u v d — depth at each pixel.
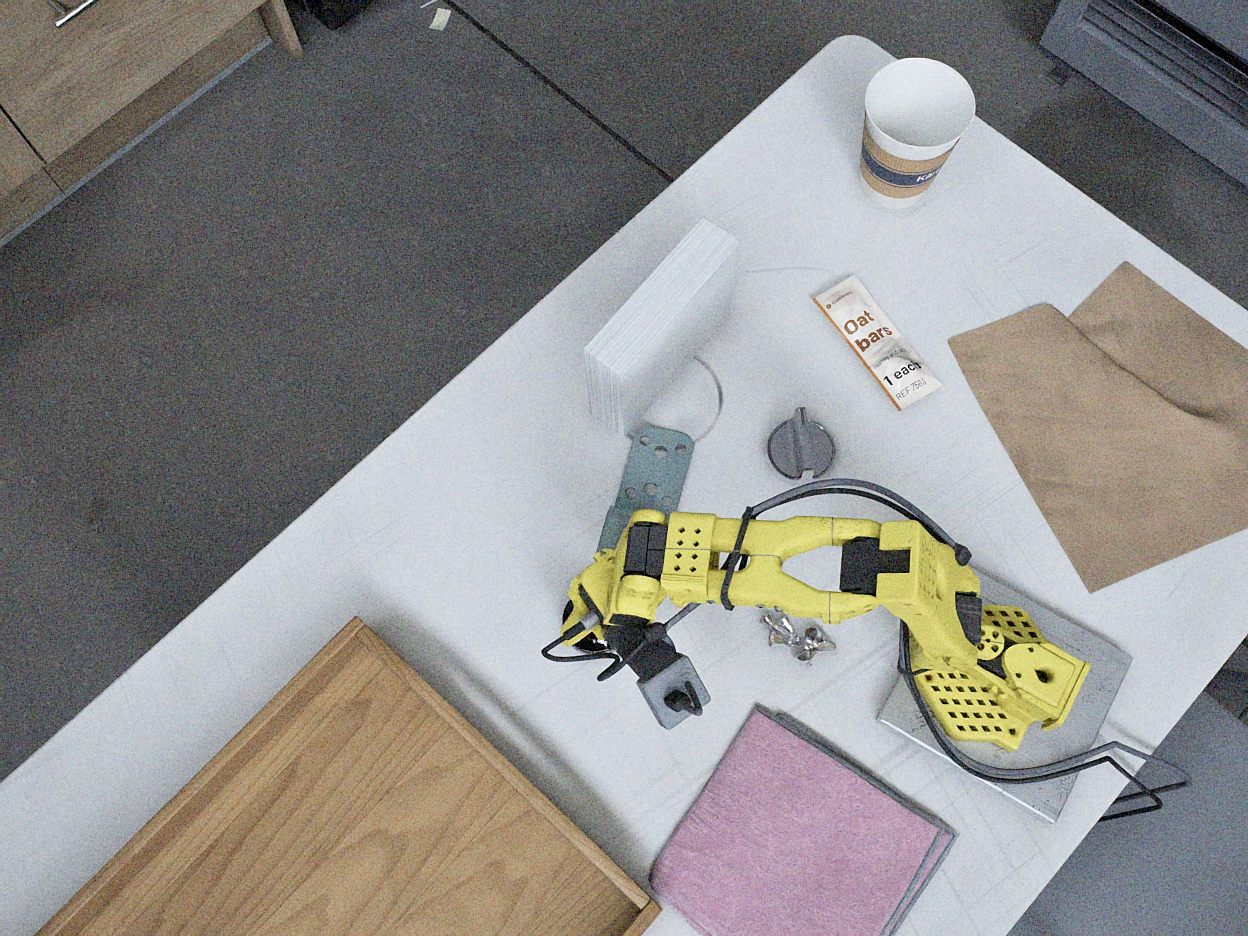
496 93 2.026
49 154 1.799
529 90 2.027
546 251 1.912
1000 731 0.868
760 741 0.895
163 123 2.016
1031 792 0.869
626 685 0.920
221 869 0.869
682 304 0.898
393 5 2.098
